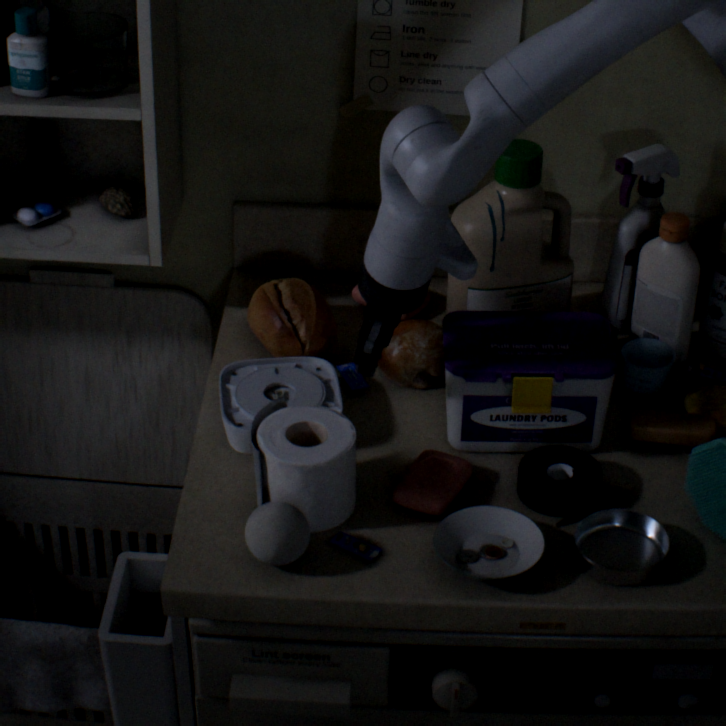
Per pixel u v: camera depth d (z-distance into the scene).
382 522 1.663
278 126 2.041
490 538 1.635
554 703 1.651
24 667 1.956
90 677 1.959
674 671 1.628
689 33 1.981
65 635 1.936
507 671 1.628
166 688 1.679
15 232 1.952
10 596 2.321
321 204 2.087
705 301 1.966
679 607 1.560
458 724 1.672
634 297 1.948
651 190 1.945
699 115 2.032
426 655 1.617
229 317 2.009
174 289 2.126
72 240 1.942
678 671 1.628
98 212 2.008
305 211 2.075
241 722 1.675
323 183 2.078
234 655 1.621
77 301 2.127
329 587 1.566
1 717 2.040
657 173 1.942
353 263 2.111
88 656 1.943
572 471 1.711
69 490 2.230
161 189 1.898
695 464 1.656
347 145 2.053
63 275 2.116
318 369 1.856
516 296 1.936
